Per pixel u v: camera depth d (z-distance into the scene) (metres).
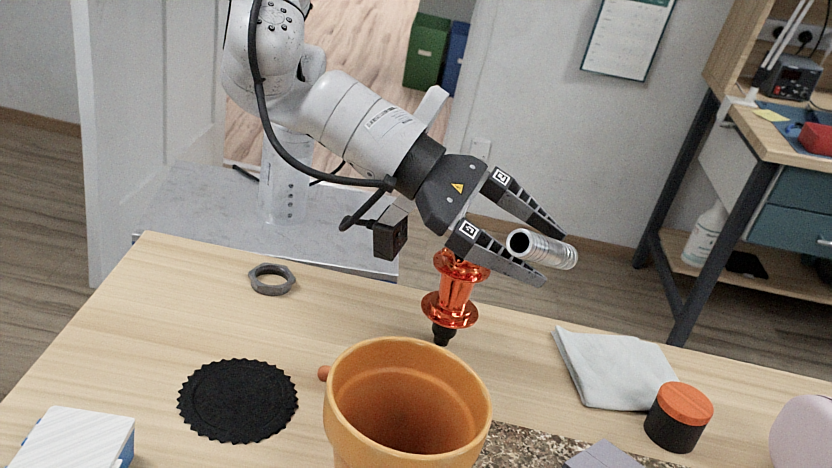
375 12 5.303
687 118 2.713
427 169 0.694
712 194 2.852
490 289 2.663
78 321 0.816
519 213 0.750
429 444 0.705
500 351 0.905
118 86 2.073
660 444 0.820
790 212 2.127
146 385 0.757
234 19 0.686
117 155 2.132
